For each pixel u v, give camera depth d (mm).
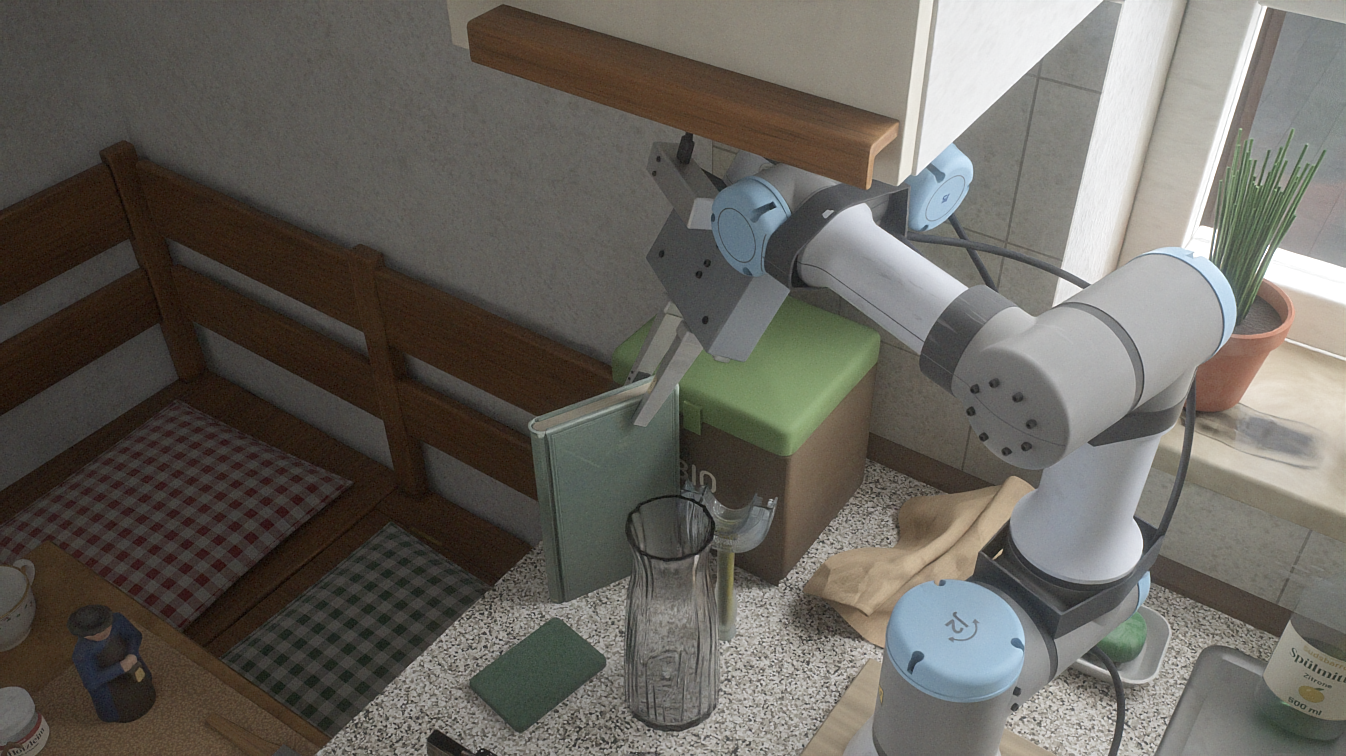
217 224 1729
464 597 1627
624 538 1089
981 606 810
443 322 1528
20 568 1290
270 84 1537
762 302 903
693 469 1090
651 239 1285
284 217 1691
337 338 1788
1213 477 1025
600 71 698
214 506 1753
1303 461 1020
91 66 1736
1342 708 948
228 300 1836
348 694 1501
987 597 816
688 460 1087
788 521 1066
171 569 1666
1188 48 1056
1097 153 967
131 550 1689
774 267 763
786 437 999
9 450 1850
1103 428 677
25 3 1626
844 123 637
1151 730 993
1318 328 1124
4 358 1744
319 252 1610
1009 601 825
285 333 1787
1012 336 674
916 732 811
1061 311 688
